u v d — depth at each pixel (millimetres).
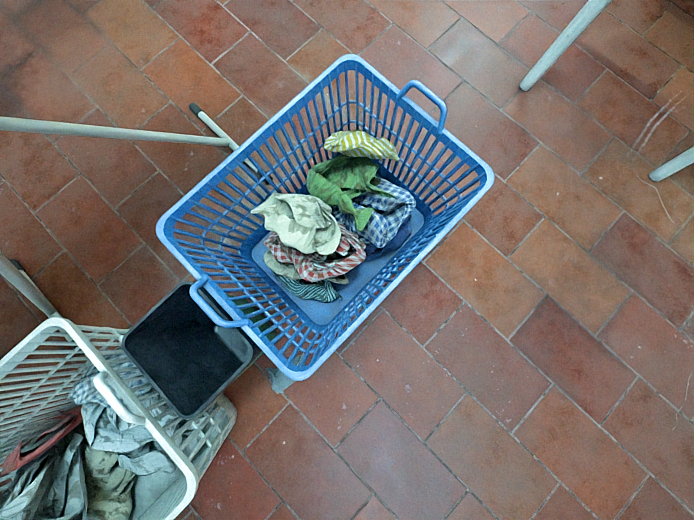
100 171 776
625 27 835
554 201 752
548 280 719
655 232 736
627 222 741
